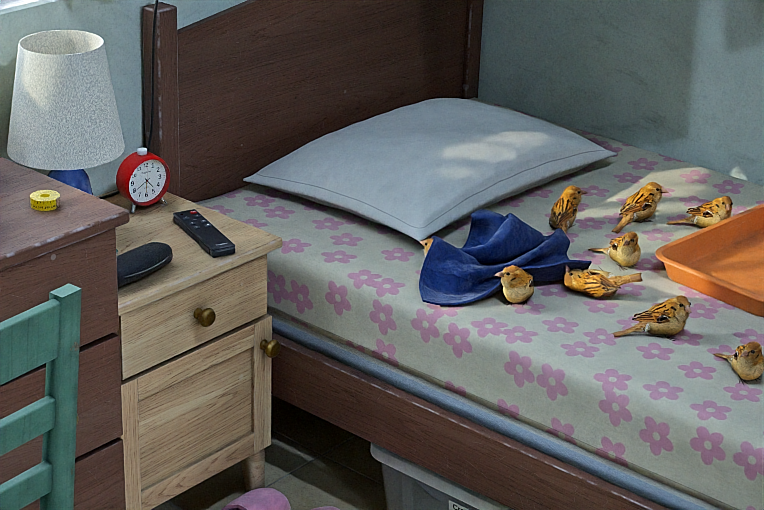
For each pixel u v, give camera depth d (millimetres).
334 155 3198
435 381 2851
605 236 3128
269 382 3041
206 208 3033
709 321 2815
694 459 2530
